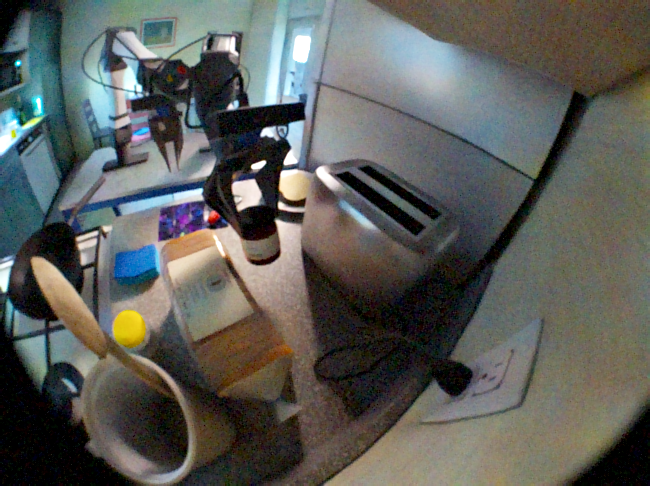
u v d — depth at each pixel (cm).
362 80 52.8
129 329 15.3
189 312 17.8
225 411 14.3
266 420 16.4
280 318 31.1
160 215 40.9
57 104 86.3
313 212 36.9
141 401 8.7
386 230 27.3
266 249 30.2
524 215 39.5
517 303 15.3
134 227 35.1
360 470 7.4
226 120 18.1
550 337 7.1
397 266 26.2
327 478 7.7
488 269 35.8
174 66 32.1
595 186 11.2
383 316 31.3
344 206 31.0
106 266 27.0
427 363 12.6
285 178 61.4
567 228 13.9
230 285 22.7
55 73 68.9
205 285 21.5
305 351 27.2
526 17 10.3
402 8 21.0
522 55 19.8
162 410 10.9
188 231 40.3
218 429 9.8
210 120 17.9
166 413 10.9
